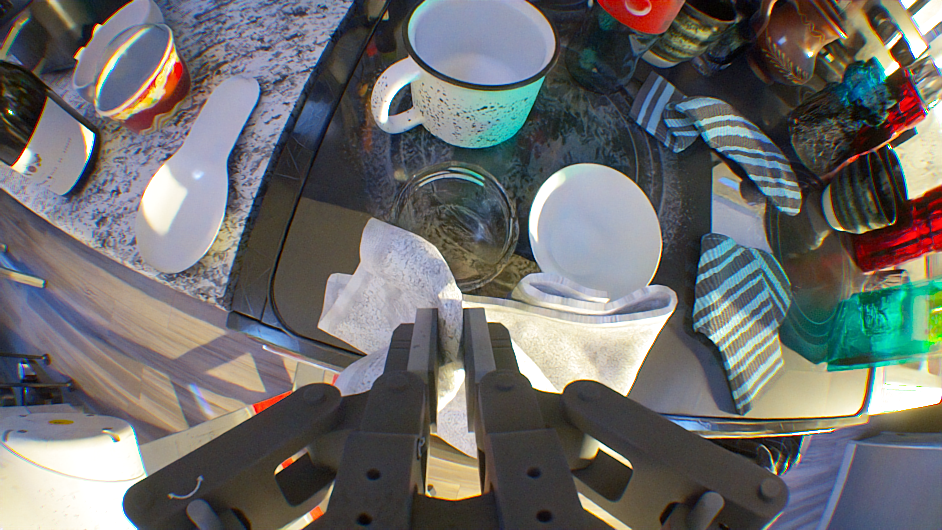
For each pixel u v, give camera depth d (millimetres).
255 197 245
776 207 278
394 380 82
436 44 241
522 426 70
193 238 229
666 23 187
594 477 76
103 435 146
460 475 1043
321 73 266
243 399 1034
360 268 179
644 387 236
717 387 239
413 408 75
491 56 264
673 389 237
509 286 244
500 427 70
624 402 75
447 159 259
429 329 109
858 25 202
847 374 250
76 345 972
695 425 231
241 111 251
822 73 345
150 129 242
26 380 735
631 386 236
